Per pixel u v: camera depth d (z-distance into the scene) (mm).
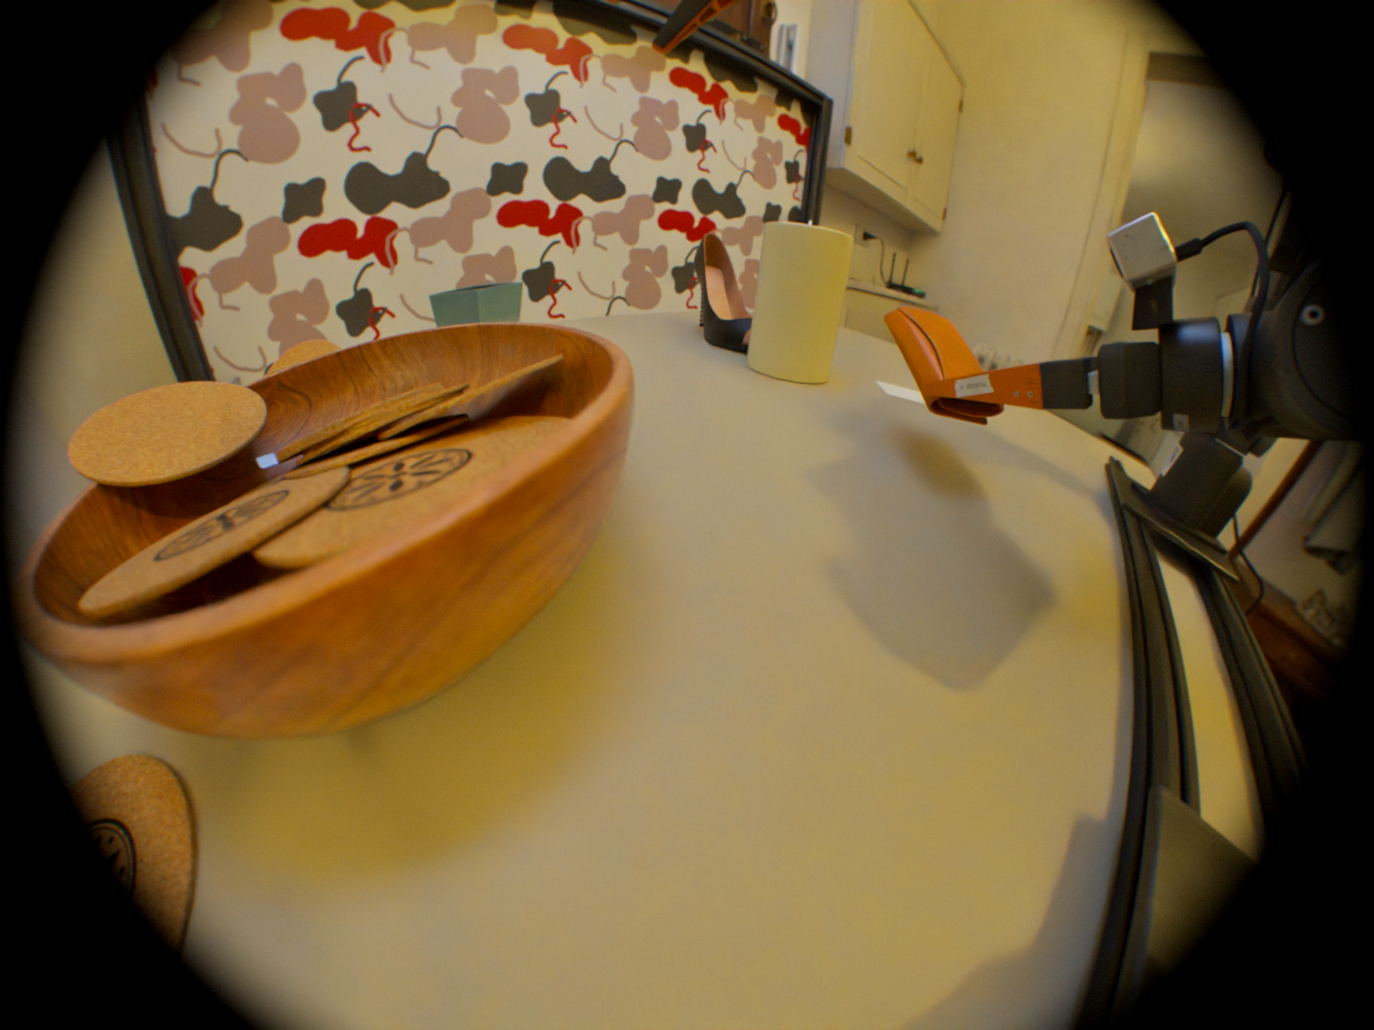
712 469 234
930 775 89
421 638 60
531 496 74
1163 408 96
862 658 130
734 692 118
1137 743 75
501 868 64
